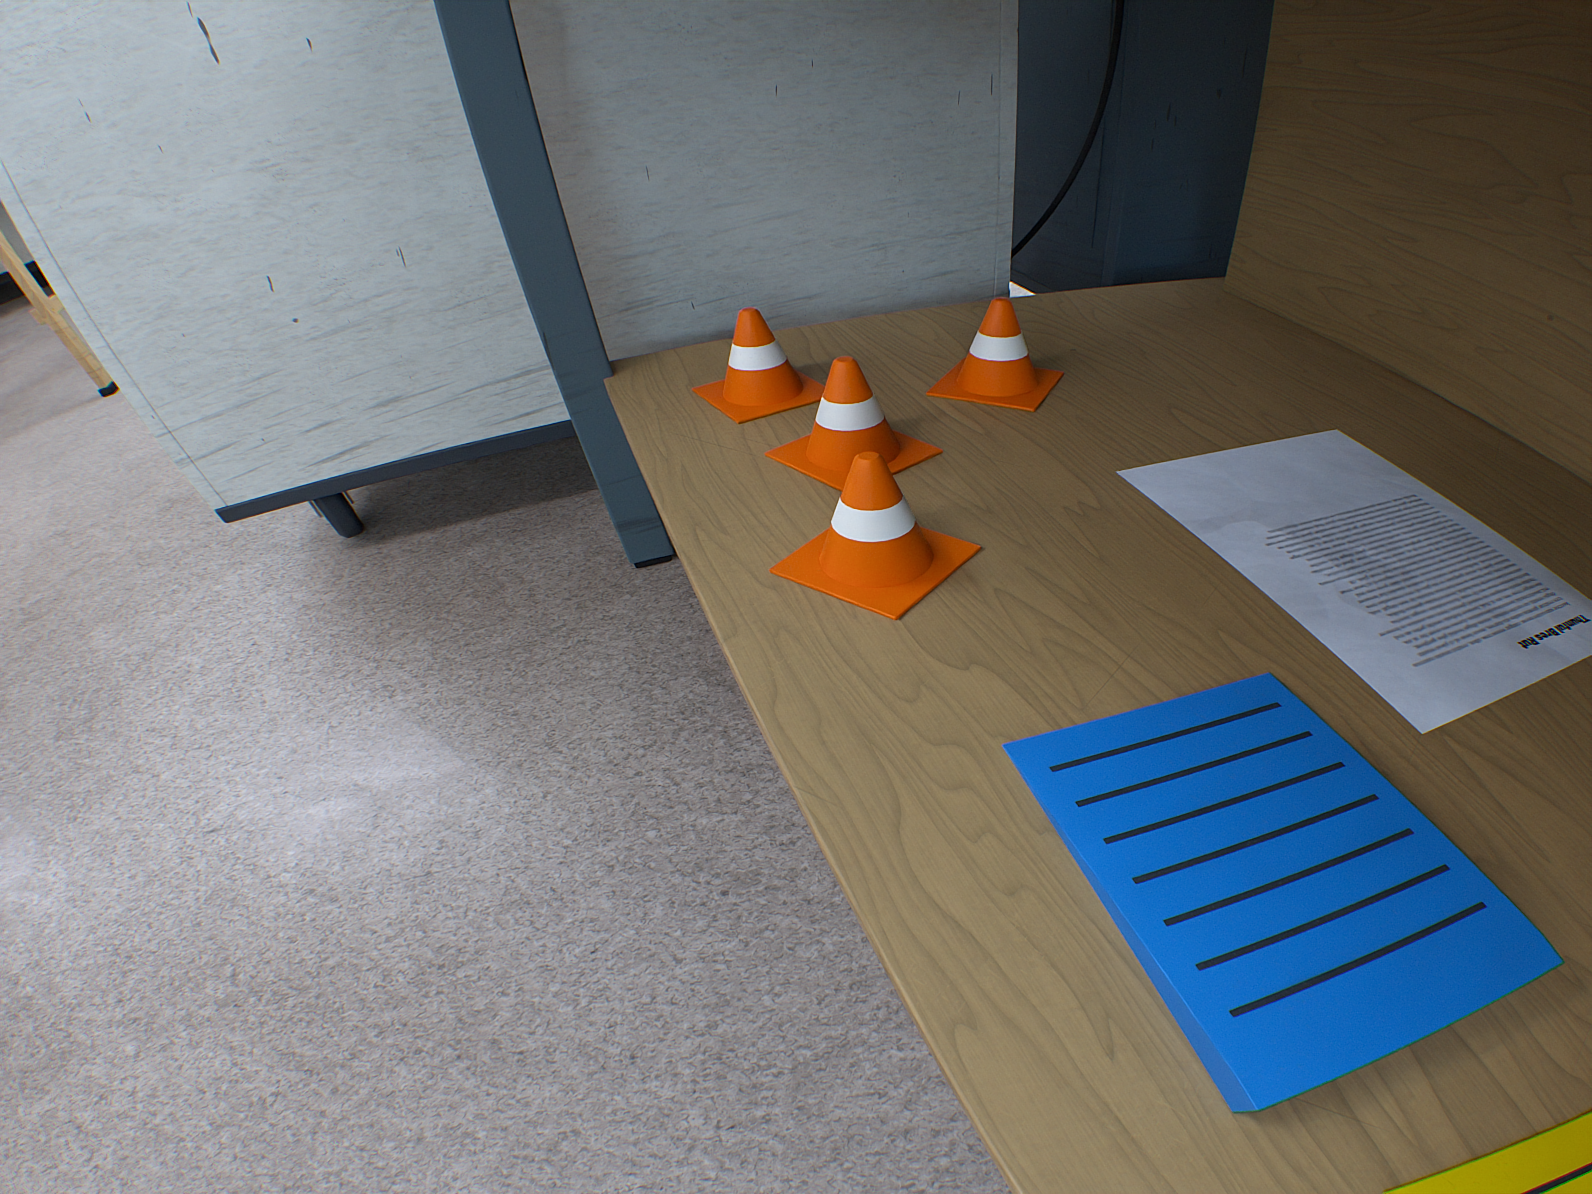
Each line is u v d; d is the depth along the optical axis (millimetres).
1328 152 500
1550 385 440
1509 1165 171
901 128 577
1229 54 586
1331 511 424
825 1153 375
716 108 521
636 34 453
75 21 288
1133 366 562
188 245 460
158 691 659
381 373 610
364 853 530
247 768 589
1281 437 484
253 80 383
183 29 330
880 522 363
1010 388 520
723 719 618
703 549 418
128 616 747
